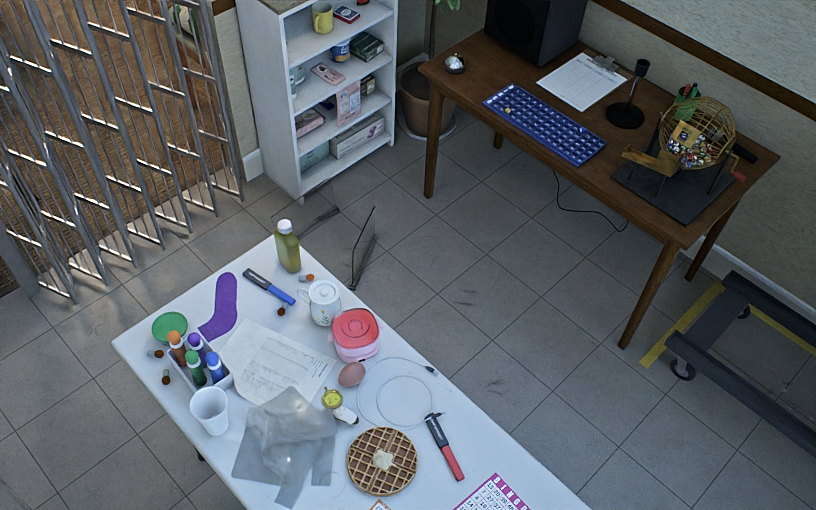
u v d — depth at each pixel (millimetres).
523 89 2749
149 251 3163
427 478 1833
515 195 3439
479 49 2918
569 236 3296
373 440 1877
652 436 2714
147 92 2583
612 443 2691
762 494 2592
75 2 2196
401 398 1966
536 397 2796
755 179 2522
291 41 2865
